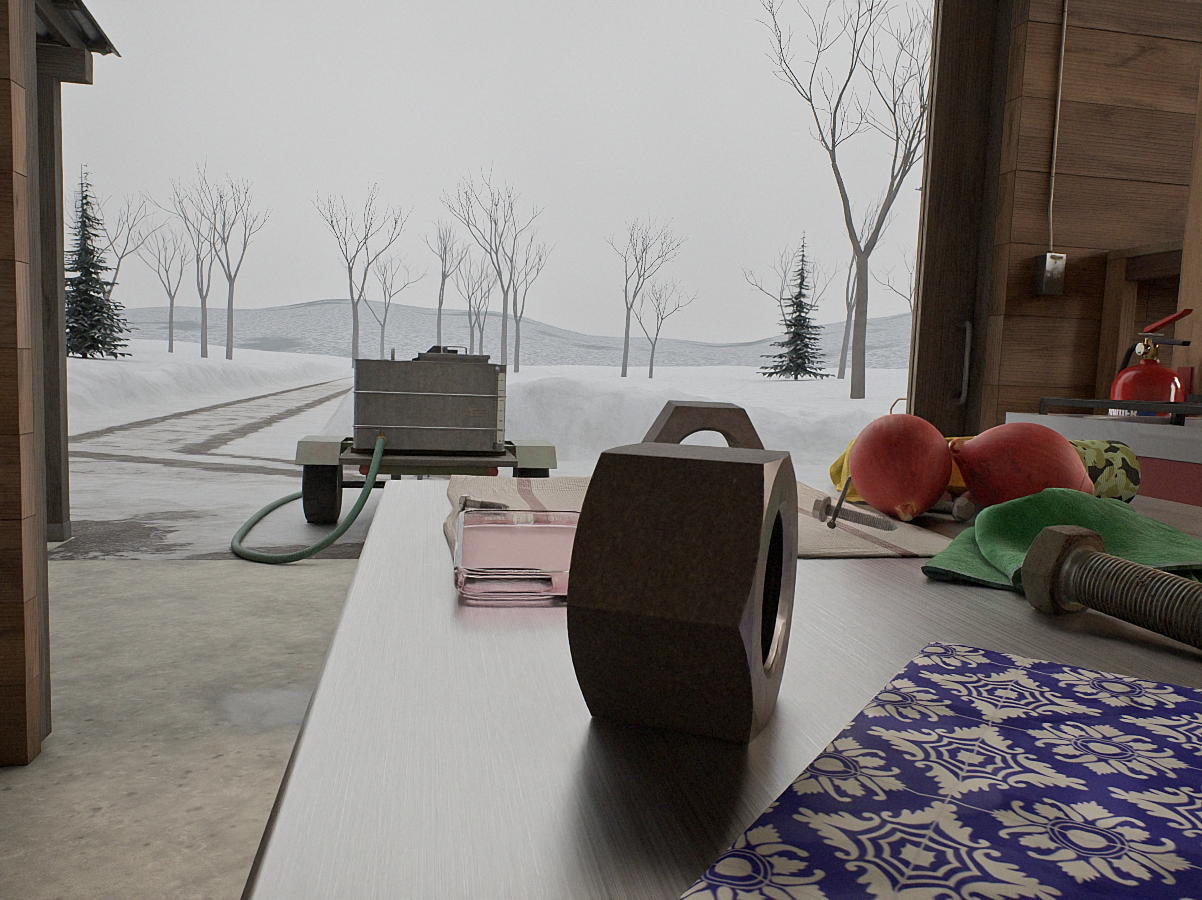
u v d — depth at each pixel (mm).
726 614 219
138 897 1592
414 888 169
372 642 315
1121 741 249
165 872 1672
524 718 253
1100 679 299
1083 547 385
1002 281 2448
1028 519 475
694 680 233
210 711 2429
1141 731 257
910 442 617
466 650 310
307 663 2837
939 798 211
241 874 1675
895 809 205
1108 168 2452
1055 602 385
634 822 197
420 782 212
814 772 220
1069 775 226
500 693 271
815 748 240
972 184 2564
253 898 165
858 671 304
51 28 4117
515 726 247
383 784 210
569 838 189
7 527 2015
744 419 568
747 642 221
